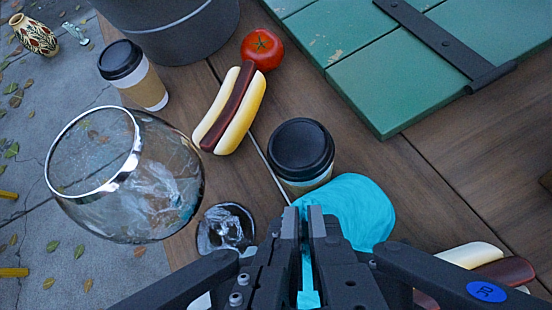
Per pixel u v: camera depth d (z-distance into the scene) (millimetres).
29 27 1973
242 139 428
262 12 546
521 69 377
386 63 399
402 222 329
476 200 321
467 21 398
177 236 384
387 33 427
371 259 101
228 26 511
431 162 351
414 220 327
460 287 75
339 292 71
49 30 2080
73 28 2012
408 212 332
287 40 498
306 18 474
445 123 368
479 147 346
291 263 101
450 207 324
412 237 320
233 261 100
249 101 407
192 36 472
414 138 369
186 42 478
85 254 1366
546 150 327
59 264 1375
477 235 306
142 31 448
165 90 486
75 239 1416
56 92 1969
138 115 186
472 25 394
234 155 419
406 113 359
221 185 402
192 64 526
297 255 114
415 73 381
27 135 1842
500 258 262
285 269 87
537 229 296
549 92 355
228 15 498
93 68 1992
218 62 514
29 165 1718
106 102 1806
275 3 509
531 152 330
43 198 1579
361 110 377
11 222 1557
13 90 2085
